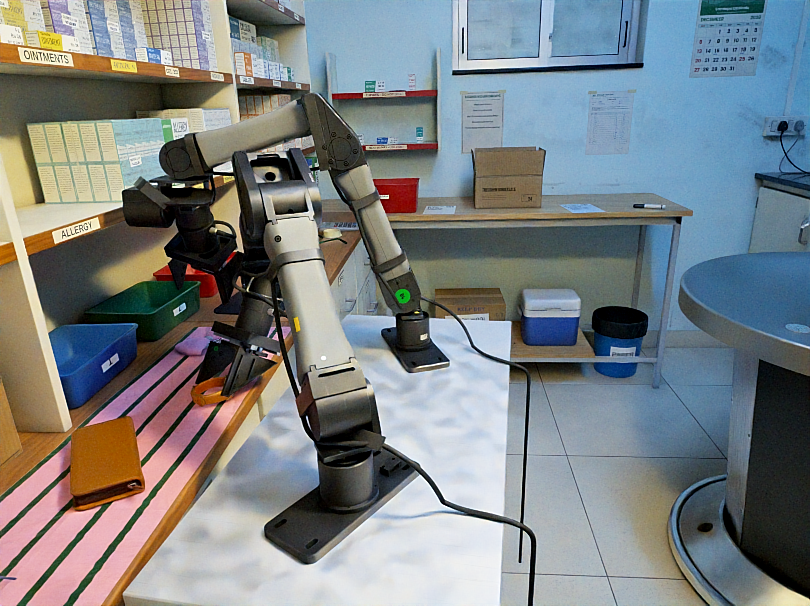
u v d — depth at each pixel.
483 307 2.710
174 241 0.973
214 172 0.929
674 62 2.643
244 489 0.663
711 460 2.144
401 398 0.856
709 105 2.693
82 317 1.162
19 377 0.790
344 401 0.588
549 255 3.001
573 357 2.662
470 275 3.073
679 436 2.301
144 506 0.657
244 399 0.894
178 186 1.202
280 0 2.027
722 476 1.970
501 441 0.739
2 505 0.667
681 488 1.996
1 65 0.811
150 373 0.992
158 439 0.791
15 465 0.744
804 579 1.427
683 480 2.038
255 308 0.904
